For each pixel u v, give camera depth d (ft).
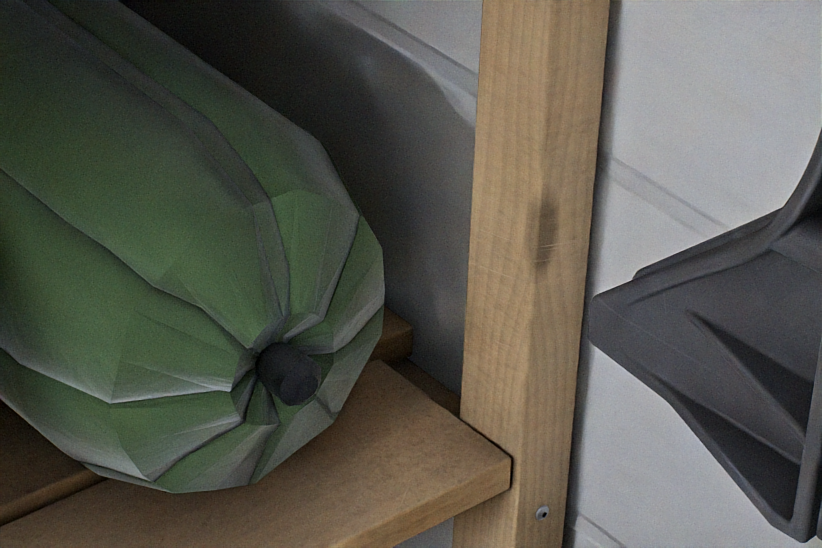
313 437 3.498
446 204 3.809
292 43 4.005
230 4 4.118
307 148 3.376
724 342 1.645
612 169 3.450
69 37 3.451
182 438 3.269
